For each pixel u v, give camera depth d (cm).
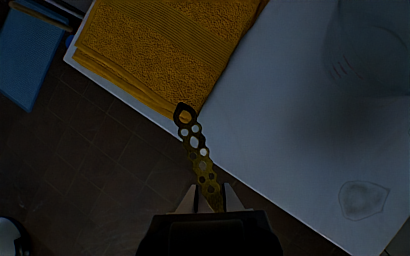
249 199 112.3
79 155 131.2
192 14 33.4
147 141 122.1
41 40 133.9
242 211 17.5
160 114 37.5
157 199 122.2
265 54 33.8
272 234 14.5
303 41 32.6
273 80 33.7
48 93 134.4
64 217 135.4
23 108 138.5
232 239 12.8
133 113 123.1
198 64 33.6
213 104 35.6
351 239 32.1
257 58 34.0
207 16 32.9
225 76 35.1
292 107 33.3
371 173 31.3
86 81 128.5
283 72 33.3
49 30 132.5
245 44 34.3
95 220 130.7
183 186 118.9
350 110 31.6
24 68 137.4
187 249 12.8
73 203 133.5
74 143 131.6
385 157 30.8
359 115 31.4
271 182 34.3
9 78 140.4
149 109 37.8
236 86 34.8
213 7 32.8
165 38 34.6
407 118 30.0
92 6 39.4
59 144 134.0
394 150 30.5
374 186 31.2
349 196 32.0
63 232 136.1
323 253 105.8
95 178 129.5
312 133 32.8
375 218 31.3
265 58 33.8
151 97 35.2
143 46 35.4
